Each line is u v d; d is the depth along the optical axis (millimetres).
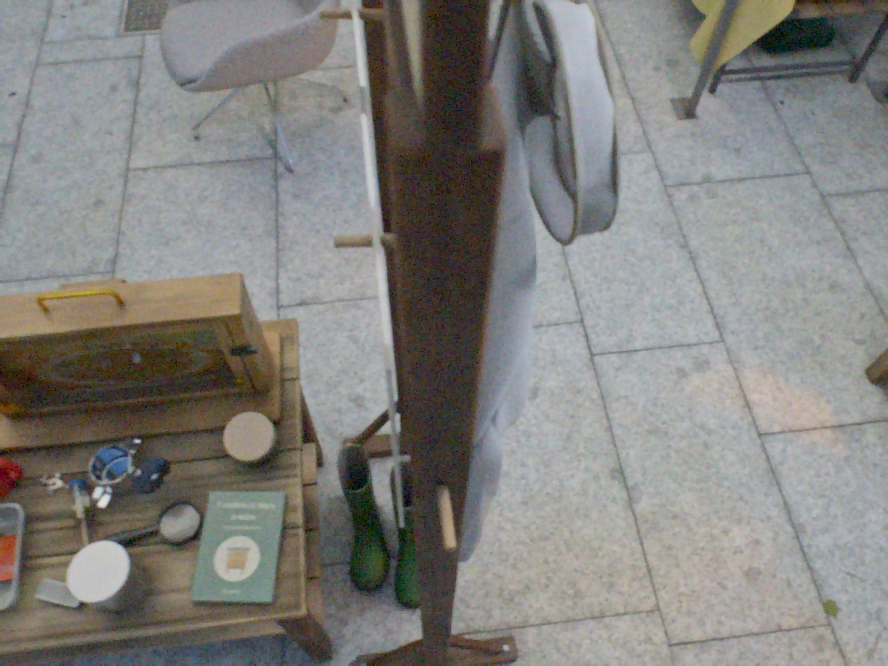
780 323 2566
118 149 3006
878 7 2867
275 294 2631
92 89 3193
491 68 775
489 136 372
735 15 2705
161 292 1329
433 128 342
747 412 2389
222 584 1369
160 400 1543
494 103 385
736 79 3223
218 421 1537
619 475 2278
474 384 588
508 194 822
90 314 1304
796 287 2646
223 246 2744
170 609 1363
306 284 2654
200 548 1404
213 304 1315
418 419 631
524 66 735
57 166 2956
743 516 2211
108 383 1469
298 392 1597
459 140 350
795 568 2131
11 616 1357
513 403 1207
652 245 2744
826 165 2956
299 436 1543
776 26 3303
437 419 636
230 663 1999
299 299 2620
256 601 1354
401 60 512
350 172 2938
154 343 1367
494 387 1071
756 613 2066
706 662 2001
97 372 1504
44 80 3223
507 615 2064
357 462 2023
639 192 2881
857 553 2152
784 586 2105
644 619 2058
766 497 2241
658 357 2496
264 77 2593
